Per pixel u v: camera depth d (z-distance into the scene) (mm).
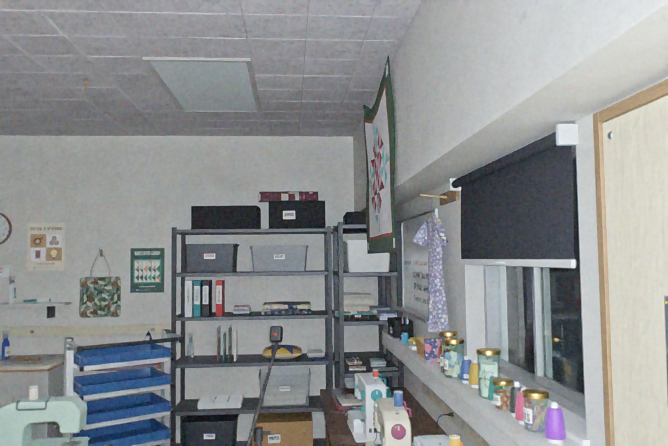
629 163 1406
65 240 5252
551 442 1693
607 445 1502
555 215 1831
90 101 4170
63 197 5273
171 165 5358
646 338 1344
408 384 4236
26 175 5261
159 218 5322
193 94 3991
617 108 1445
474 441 2584
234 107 4345
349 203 5455
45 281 5218
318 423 5315
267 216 5393
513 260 2153
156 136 5364
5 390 5130
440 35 2293
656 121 1302
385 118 3373
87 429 4130
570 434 1732
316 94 4056
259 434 2225
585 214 1680
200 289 4918
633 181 1390
